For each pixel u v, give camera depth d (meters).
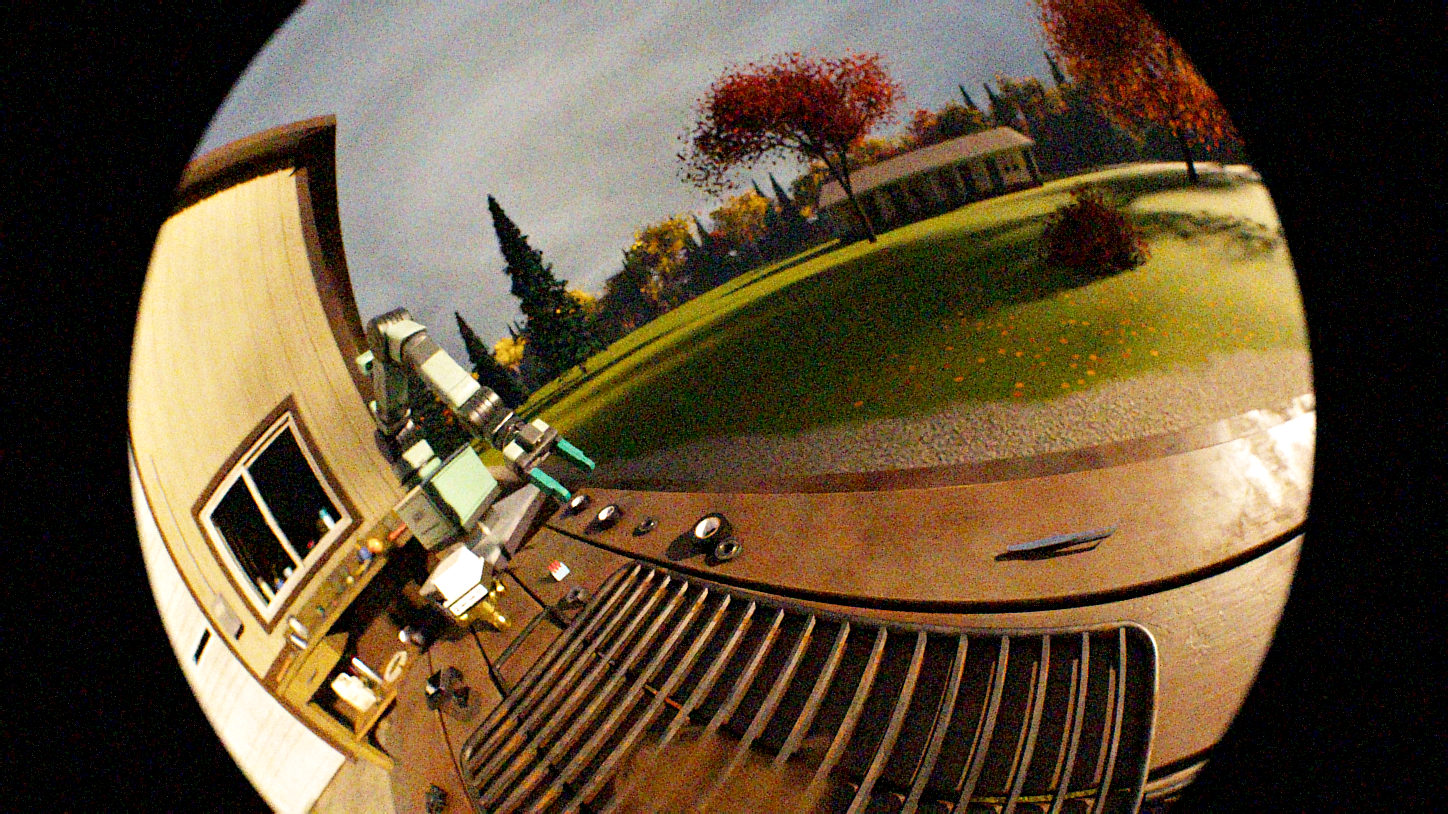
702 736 0.190
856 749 0.145
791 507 0.408
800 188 44.076
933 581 0.230
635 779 0.163
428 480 0.646
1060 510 0.196
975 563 0.218
